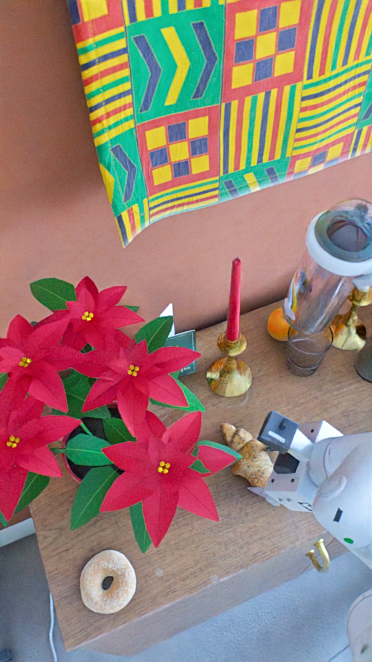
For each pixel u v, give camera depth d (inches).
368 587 59.62
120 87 19.64
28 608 59.84
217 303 40.90
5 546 63.55
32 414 25.38
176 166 23.90
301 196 34.66
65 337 28.14
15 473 23.81
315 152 26.60
